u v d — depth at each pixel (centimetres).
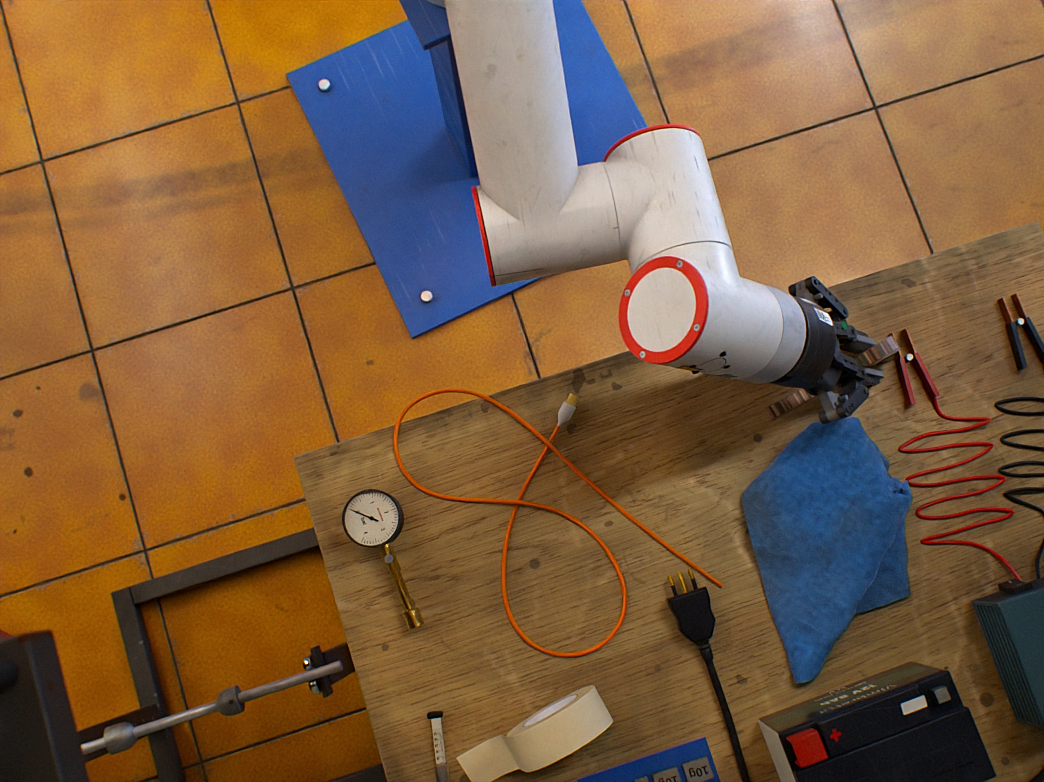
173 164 188.1
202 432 180.9
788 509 101.8
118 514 178.8
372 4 192.5
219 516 178.7
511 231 84.7
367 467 104.8
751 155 188.0
